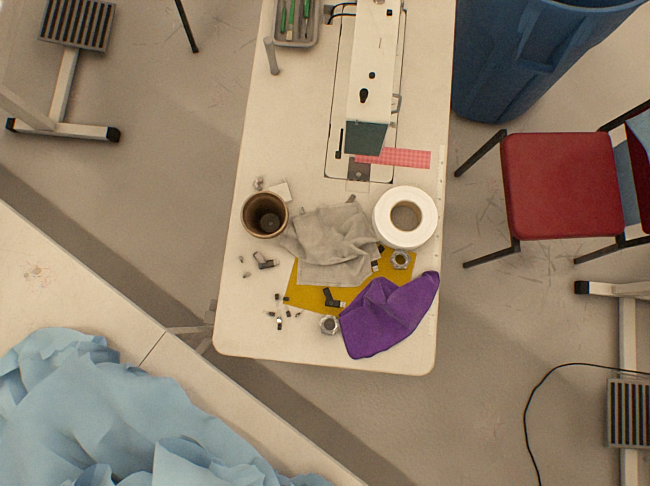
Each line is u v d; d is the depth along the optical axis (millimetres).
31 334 1008
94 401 924
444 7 1191
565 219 1365
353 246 1014
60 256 1071
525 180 1388
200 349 1586
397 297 1009
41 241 1078
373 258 1053
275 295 1047
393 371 1019
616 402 1644
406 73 1156
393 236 1022
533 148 1407
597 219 1364
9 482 933
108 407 910
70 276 1062
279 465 984
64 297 1053
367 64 888
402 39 1174
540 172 1393
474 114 1876
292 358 1025
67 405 935
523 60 1346
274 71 1141
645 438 1642
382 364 1022
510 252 1429
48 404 926
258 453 905
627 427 1633
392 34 894
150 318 1051
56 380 941
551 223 1363
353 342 1029
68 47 1971
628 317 1746
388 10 895
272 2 1195
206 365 1023
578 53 1396
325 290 1042
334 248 1061
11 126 1897
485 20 1374
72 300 1052
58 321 1043
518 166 1397
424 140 1122
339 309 1045
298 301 1049
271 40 1029
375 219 1030
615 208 1371
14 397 957
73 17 1965
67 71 1949
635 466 1646
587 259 1683
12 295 1054
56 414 926
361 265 1024
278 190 1083
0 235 1081
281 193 1081
